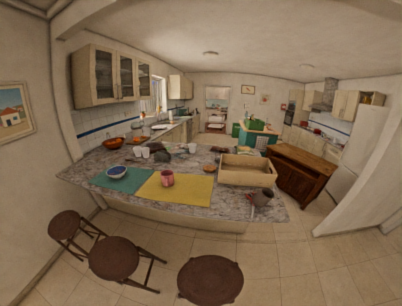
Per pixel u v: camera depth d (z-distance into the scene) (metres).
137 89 1.540
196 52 2.018
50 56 0.510
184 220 1.322
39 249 0.550
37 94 0.567
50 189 0.835
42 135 0.726
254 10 0.580
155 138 1.758
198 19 0.846
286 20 0.607
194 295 0.368
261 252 1.040
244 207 0.642
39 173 0.724
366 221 0.798
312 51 1.065
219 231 1.331
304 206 1.477
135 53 1.599
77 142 1.071
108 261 0.486
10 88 0.339
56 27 0.362
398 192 0.504
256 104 4.138
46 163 0.799
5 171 0.414
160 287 0.717
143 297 0.598
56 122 0.846
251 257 1.002
